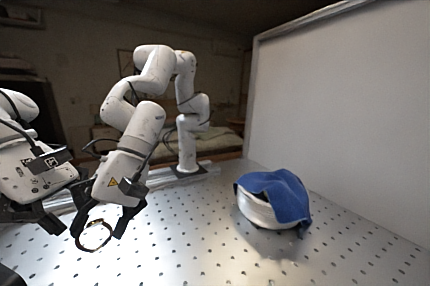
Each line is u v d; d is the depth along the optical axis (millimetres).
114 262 464
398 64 524
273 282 424
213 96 4350
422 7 470
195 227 591
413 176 527
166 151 1891
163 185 824
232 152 2407
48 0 2549
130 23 3079
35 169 258
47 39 2668
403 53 512
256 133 1120
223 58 4158
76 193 285
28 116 351
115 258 475
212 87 4259
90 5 2777
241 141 2382
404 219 558
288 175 612
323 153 758
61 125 3050
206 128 828
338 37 651
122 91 401
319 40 711
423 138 500
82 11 2755
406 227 556
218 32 3903
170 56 523
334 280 431
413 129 515
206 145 2125
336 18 648
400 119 536
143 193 305
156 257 483
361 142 631
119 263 462
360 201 659
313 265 468
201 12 3259
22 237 536
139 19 3139
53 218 270
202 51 3865
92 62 3012
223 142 2237
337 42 656
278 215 513
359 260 485
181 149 870
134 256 482
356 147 647
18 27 2493
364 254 504
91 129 3220
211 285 414
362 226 612
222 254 494
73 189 282
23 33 2533
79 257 476
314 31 723
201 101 749
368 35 575
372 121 596
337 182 723
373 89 582
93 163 2798
